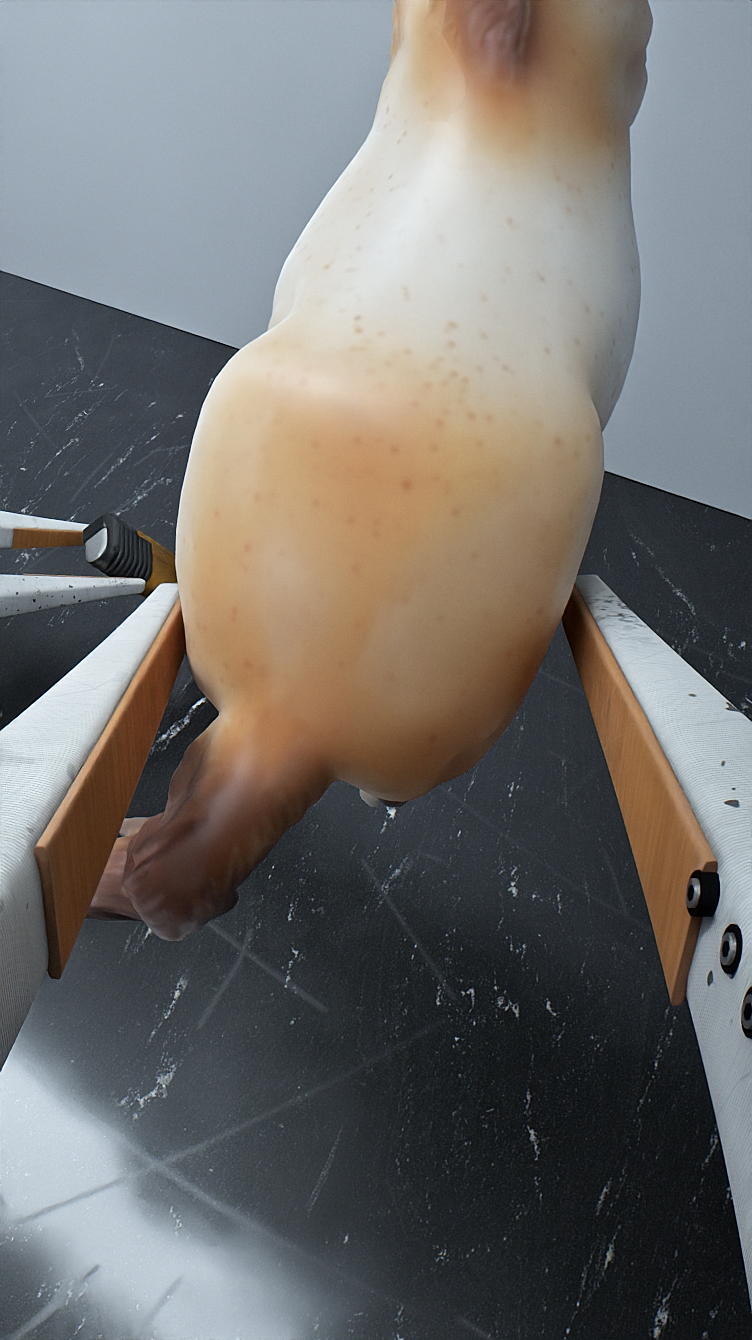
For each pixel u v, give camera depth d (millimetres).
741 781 64
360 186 130
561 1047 315
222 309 848
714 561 505
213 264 829
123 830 180
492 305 106
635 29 121
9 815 79
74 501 739
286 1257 276
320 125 666
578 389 102
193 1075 358
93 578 525
